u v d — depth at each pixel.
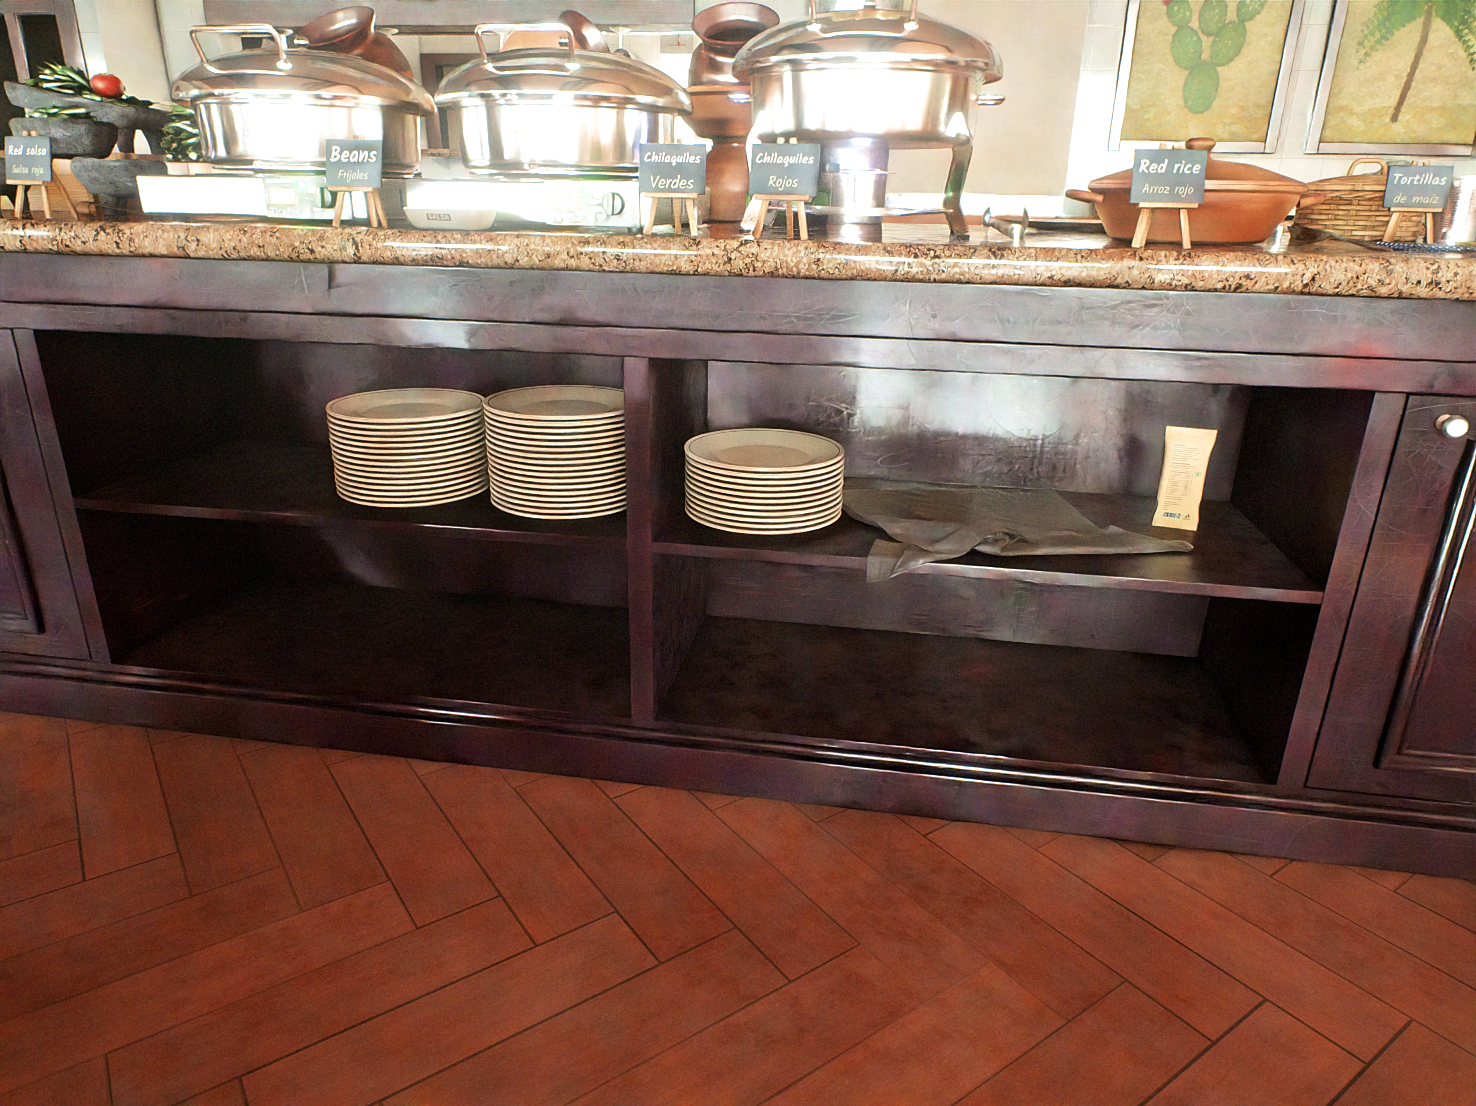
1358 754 1.485
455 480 1.669
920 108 1.395
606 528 1.618
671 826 1.594
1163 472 1.637
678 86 1.555
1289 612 1.526
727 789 1.676
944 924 1.391
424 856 1.511
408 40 8.637
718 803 1.657
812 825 1.604
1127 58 4.834
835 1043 1.192
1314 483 1.472
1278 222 1.433
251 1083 1.124
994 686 1.819
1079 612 1.959
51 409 1.665
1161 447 1.821
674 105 1.530
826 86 1.388
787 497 1.562
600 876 1.475
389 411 1.715
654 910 1.407
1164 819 1.555
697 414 1.847
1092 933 1.379
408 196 1.514
